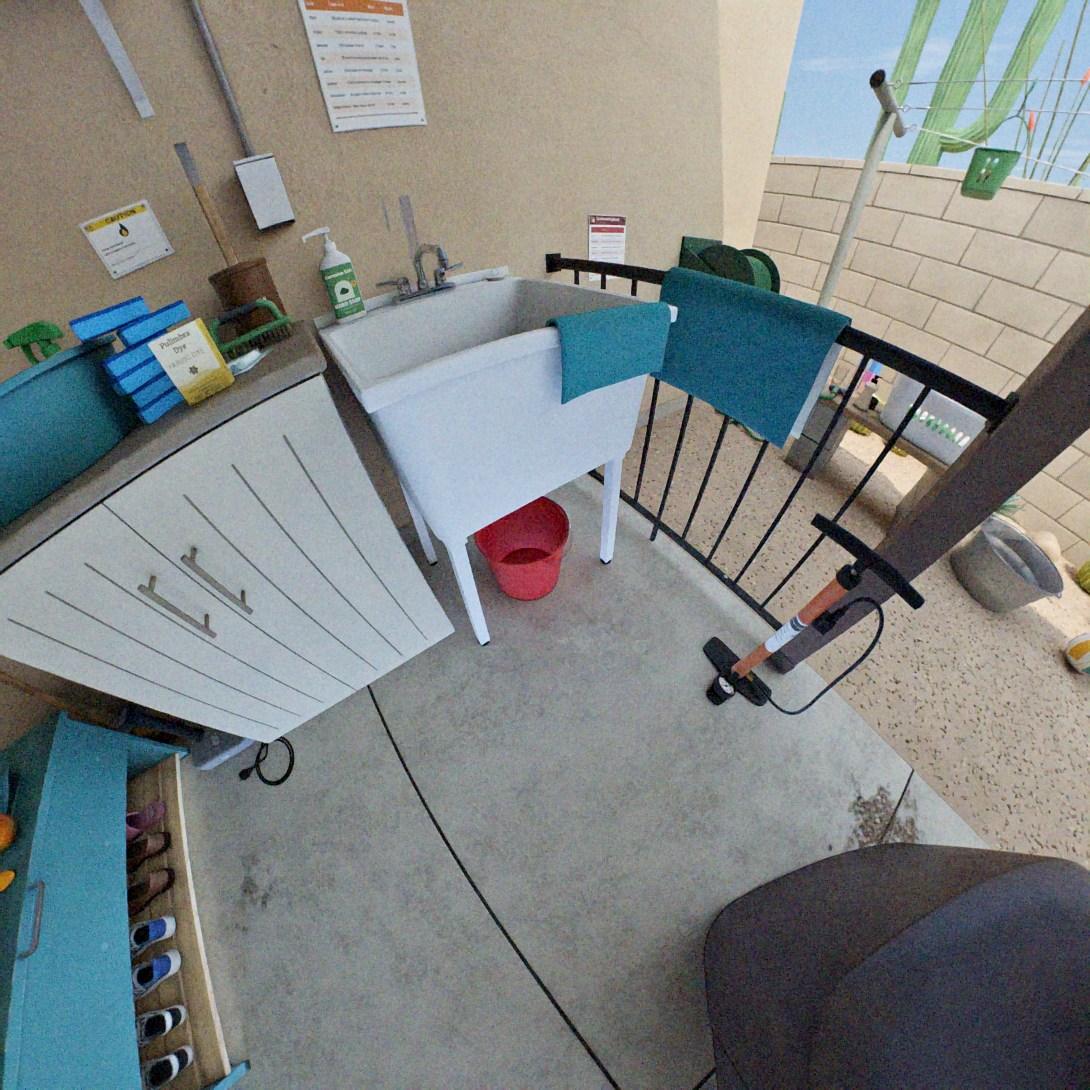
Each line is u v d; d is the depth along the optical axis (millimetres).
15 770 328
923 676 790
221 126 279
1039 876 195
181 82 206
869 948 231
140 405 302
